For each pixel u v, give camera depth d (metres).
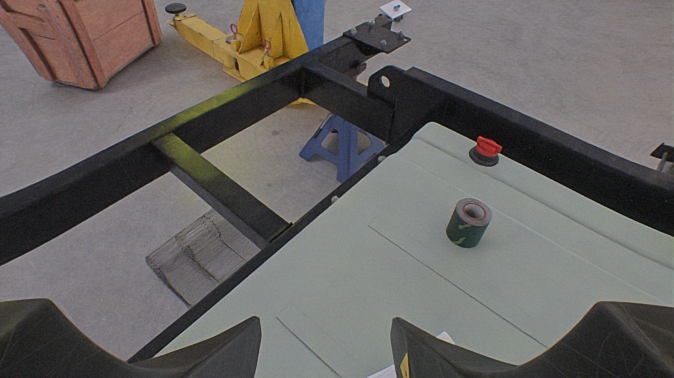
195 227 1.180
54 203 0.657
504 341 0.426
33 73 1.845
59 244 1.142
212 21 2.379
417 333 0.113
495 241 0.529
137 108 1.672
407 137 0.809
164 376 0.066
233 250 1.156
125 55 1.878
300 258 0.492
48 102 1.677
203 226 1.199
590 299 0.469
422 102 0.809
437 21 2.546
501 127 0.717
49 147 1.460
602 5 2.963
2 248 0.634
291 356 0.404
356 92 0.929
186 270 1.104
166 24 2.324
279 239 0.602
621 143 1.655
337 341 0.418
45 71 1.702
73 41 1.566
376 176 0.611
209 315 0.433
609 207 0.653
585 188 0.665
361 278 0.476
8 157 1.409
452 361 0.084
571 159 0.657
